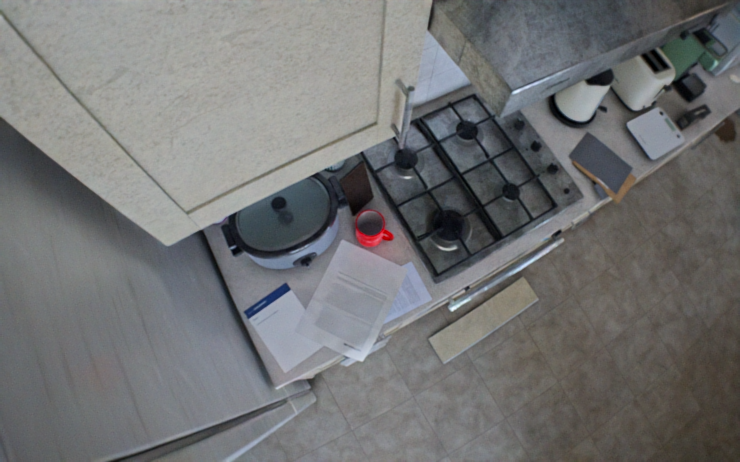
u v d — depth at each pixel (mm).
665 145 1388
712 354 2020
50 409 275
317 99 597
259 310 1163
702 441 1845
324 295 1187
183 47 395
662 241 2259
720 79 1575
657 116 1434
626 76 1394
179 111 471
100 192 498
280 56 483
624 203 2337
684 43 1382
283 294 1182
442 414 1906
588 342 2043
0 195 335
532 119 1427
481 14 485
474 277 1221
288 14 432
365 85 626
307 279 1202
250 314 1158
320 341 1140
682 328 2074
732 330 2071
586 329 2067
